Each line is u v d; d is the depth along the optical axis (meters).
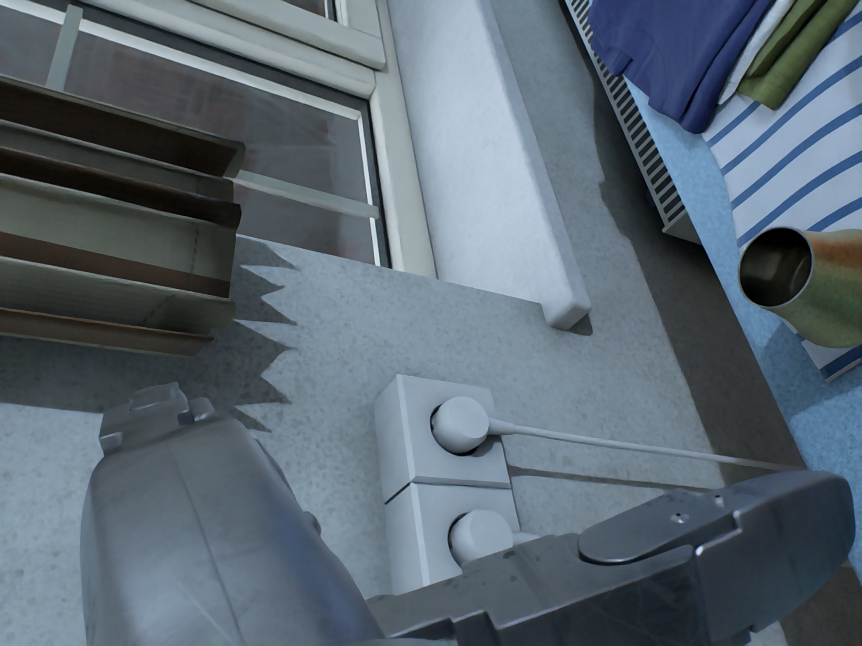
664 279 0.851
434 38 1.049
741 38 0.507
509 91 0.842
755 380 0.823
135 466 0.128
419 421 0.486
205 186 0.460
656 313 0.799
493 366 0.618
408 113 1.086
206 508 0.111
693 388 0.750
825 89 0.466
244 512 0.111
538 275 0.715
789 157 0.481
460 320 0.631
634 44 0.633
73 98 0.418
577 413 0.637
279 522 0.110
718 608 0.121
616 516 0.130
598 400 0.662
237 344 0.502
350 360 0.544
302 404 0.500
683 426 0.704
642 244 0.873
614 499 0.599
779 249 0.395
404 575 0.443
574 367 0.672
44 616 0.354
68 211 0.391
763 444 0.756
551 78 1.019
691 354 0.786
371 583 0.450
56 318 0.361
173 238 0.418
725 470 0.697
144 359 0.460
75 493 0.394
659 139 0.597
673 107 0.569
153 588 0.098
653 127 0.606
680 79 0.564
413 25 1.132
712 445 0.710
